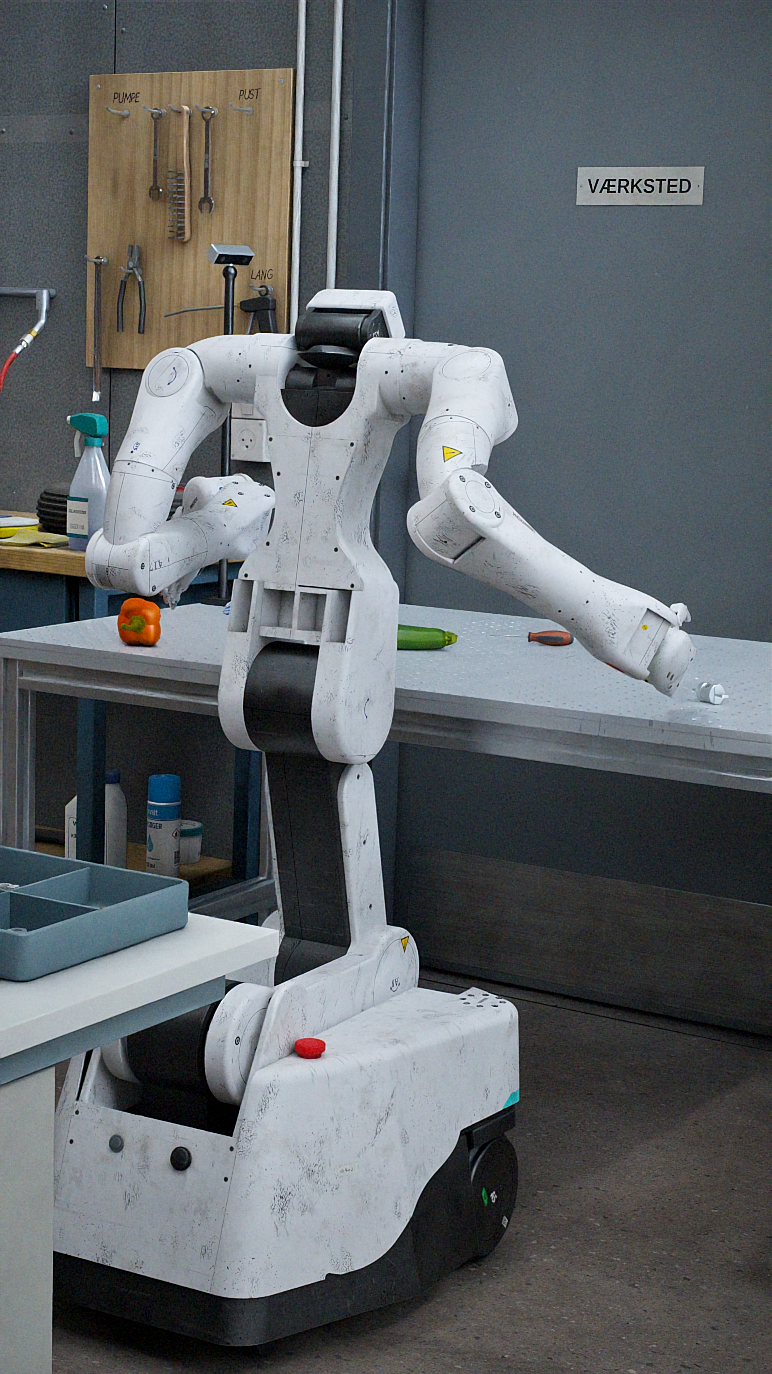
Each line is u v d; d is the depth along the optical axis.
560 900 4.582
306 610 3.167
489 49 4.456
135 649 3.715
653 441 4.365
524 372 4.494
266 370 3.172
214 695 3.607
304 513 3.144
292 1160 2.928
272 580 3.168
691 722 3.202
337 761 3.155
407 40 4.479
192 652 3.703
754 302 4.227
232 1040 2.928
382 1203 3.010
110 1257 2.964
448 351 3.059
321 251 4.587
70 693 3.754
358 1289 2.982
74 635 3.851
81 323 4.929
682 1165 3.713
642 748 3.240
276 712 3.134
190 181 4.712
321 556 3.131
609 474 4.422
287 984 2.989
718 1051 4.305
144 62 4.765
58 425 4.993
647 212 4.319
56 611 4.290
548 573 2.863
